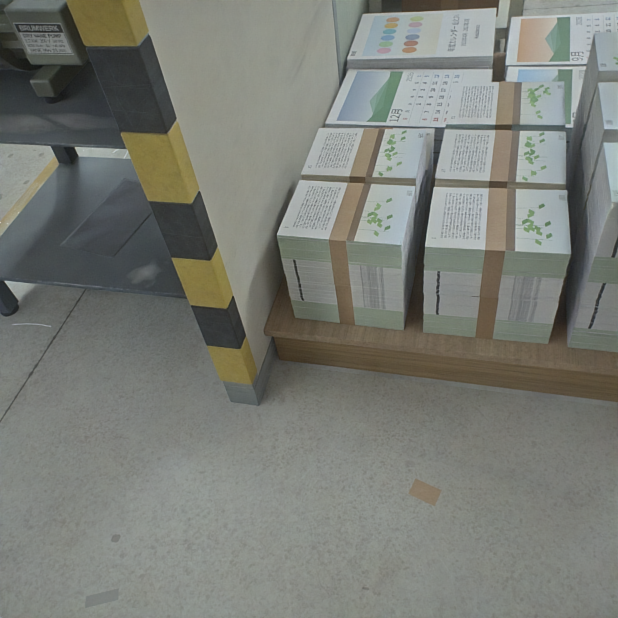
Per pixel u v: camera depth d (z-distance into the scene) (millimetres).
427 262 1025
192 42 824
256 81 1061
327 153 1209
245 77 1012
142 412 1267
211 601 1003
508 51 1605
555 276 987
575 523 1012
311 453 1154
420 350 1144
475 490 1068
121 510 1129
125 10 665
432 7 1925
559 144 1130
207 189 908
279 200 1243
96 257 1397
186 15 802
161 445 1209
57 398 1321
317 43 1407
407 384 1228
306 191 1138
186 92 819
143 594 1025
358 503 1078
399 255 1029
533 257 969
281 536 1058
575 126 1292
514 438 1123
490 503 1050
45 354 1410
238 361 1125
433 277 1048
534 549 993
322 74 1474
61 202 1556
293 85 1263
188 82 822
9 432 1278
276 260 1260
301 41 1289
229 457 1171
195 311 1040
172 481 1154
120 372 1345
